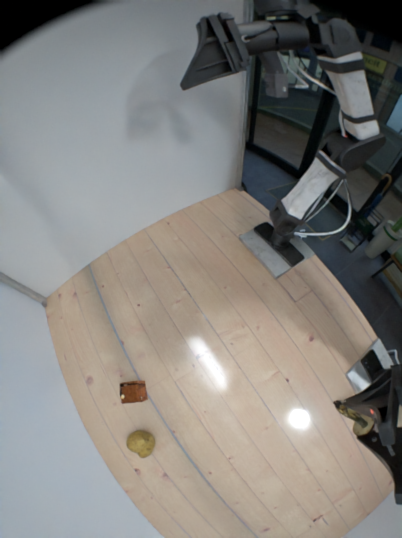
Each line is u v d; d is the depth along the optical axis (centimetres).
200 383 49.7
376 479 36.7
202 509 39.5
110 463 43.9
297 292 55.2
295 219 42.2
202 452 44.6
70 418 43.5
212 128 39.4
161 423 47.2
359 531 28.6
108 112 22.5
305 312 53.4
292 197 38.4
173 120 32.4
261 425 45.9
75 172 31.9
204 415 47.4
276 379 48.9
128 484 42.1
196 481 42.3
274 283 56.3
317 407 46.0
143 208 56.6
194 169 52.2
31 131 15.3
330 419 44.7
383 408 11.2
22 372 35.0
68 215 41.2
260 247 58.0
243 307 54.7
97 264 61.9
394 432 8.4
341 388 46.9
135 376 50.8
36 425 30.5
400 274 131.5
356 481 37.8
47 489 21.7
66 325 56.1
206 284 57.1
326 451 42.2
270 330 52.5
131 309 56.2
